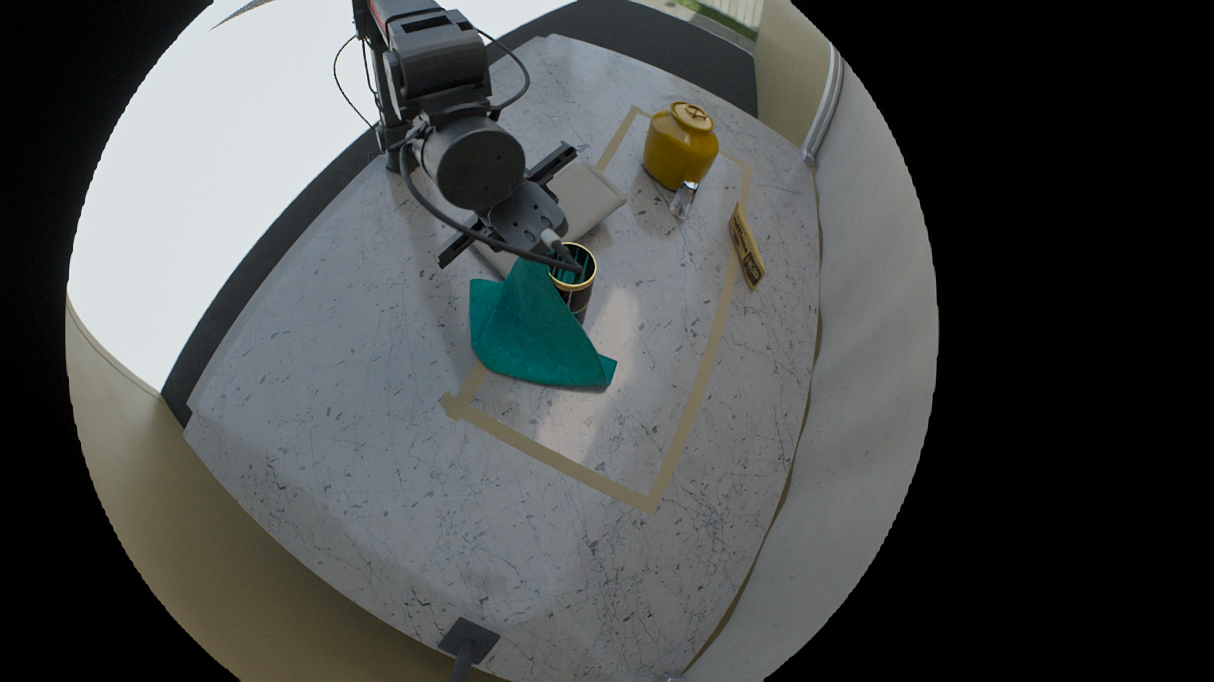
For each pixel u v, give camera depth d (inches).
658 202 28.21
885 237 14.82
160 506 24.12
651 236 26.80
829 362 20.37
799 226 28.35
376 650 30.74
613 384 22.46
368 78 20.85
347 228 26.88
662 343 23.50
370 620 38.99
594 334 23.71
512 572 18.19
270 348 23.09
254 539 39.35
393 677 25.74
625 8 131.51
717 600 16.63
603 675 14.99
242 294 65.55
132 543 11.83
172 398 56.33
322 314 24.10
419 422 21.50
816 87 37.72
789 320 24.30
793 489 18.73
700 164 25.15
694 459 20.56
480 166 10.40
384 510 19.43
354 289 24.83
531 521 19.37
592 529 19.14
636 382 22.50
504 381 22.51
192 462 44.54
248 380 22.16
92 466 12.07
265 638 18.79
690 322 24.10
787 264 26.41
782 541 15.96
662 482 20.08
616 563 18.27
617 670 15.09
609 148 30.59
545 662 15.68
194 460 46.06
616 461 20.66
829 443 16.54
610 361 22.93
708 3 159.75
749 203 28.92
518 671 15.40
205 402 21.36
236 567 28.09
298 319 23.95
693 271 25.70
